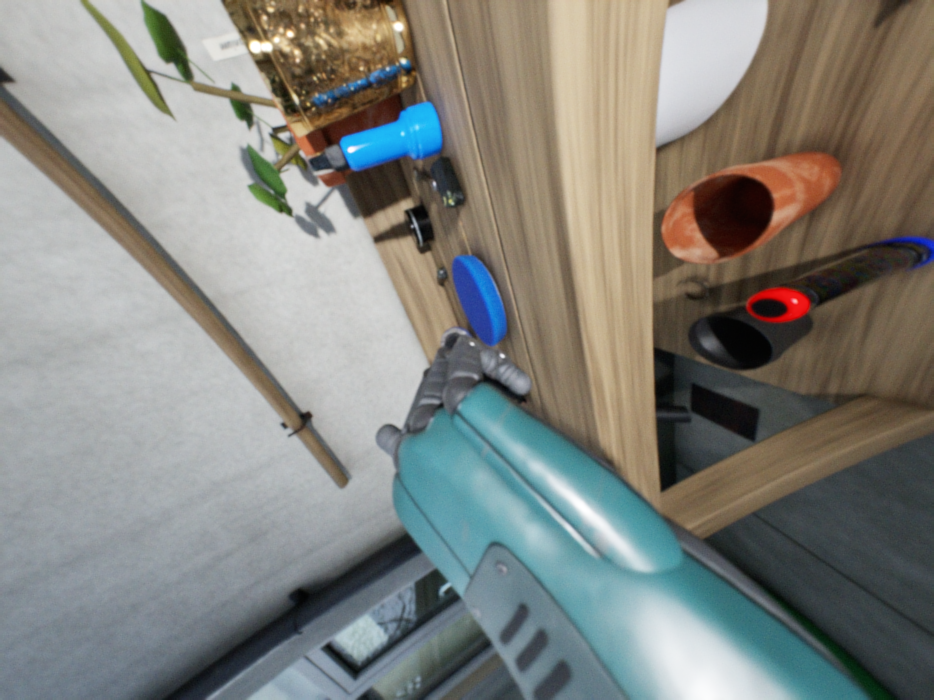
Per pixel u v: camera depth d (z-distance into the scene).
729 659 0.051
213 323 0.550
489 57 0.171
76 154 0.474
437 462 0.078
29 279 0.506
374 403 0.769
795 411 0.831
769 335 0.489
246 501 0.752
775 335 0.489
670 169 0.614
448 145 0.285
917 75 0.382
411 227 0.521
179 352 0.592
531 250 0.212
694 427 1.160
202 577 0.788
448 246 0.467
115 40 0.309
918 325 0.444
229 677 0.824
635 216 0.205
